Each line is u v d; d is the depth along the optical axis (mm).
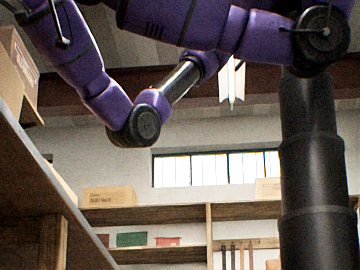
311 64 1133
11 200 1727
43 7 1284
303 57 1123
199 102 4494
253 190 5058
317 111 1280
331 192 1215
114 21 4059
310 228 1185
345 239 1178
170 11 1069
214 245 4918
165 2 1062
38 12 1281
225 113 5236
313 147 1243
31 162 1494
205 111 5199
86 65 1382
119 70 4583
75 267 2407
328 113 1290
